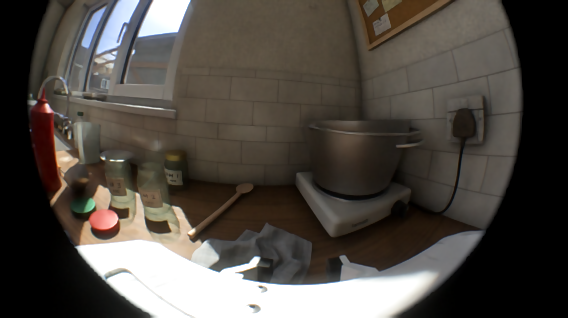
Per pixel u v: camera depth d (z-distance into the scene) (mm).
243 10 476
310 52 494
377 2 358
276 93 451
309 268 110
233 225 210
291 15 502
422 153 219
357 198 212
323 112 468
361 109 493
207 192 324
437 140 183
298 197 343
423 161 210
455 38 127
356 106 490
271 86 452
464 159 101
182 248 116
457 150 124
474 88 95
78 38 378
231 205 283
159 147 375
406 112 290
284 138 440
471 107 93
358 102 493
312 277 92
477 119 77
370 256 104
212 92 423
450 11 118
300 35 496
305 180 337
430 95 214
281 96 453
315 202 244
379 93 403
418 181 207
